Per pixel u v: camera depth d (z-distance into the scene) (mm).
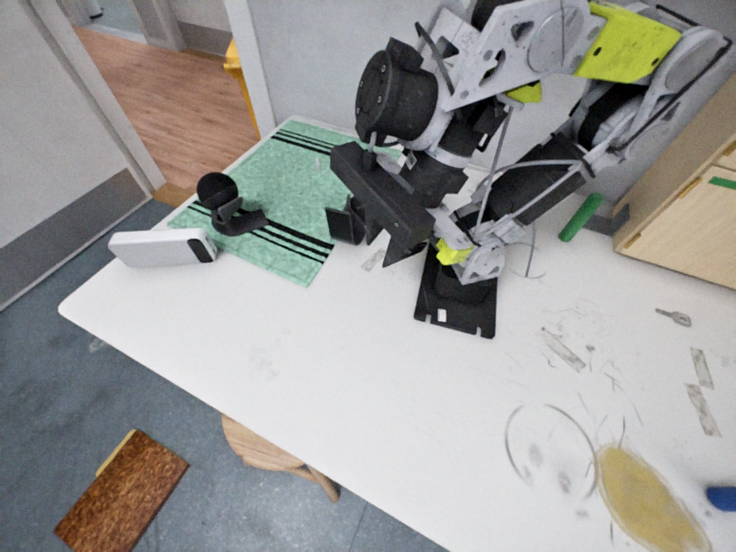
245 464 988
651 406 431
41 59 1161
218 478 994
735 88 436
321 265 562
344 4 641
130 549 888
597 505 365
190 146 2080
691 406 432
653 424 418
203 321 497
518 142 687
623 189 663
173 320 497
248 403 425
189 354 464
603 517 358
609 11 224
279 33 747
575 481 378
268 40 773
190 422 1089
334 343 478
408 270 563
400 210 261
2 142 1147
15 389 1145
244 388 437
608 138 319
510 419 418
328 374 450
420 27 240
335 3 647
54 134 1272
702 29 242
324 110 850
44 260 1396
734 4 430
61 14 1200
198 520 932
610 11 225
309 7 675
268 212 641
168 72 2743
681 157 498
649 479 380
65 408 1109
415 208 264
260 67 825
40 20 1156
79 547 888
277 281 545
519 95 257
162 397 1137
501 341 485
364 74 252
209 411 1111
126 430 1071
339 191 683
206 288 534
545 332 495
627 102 305
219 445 1049
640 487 375
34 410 1104
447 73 212
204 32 2840
